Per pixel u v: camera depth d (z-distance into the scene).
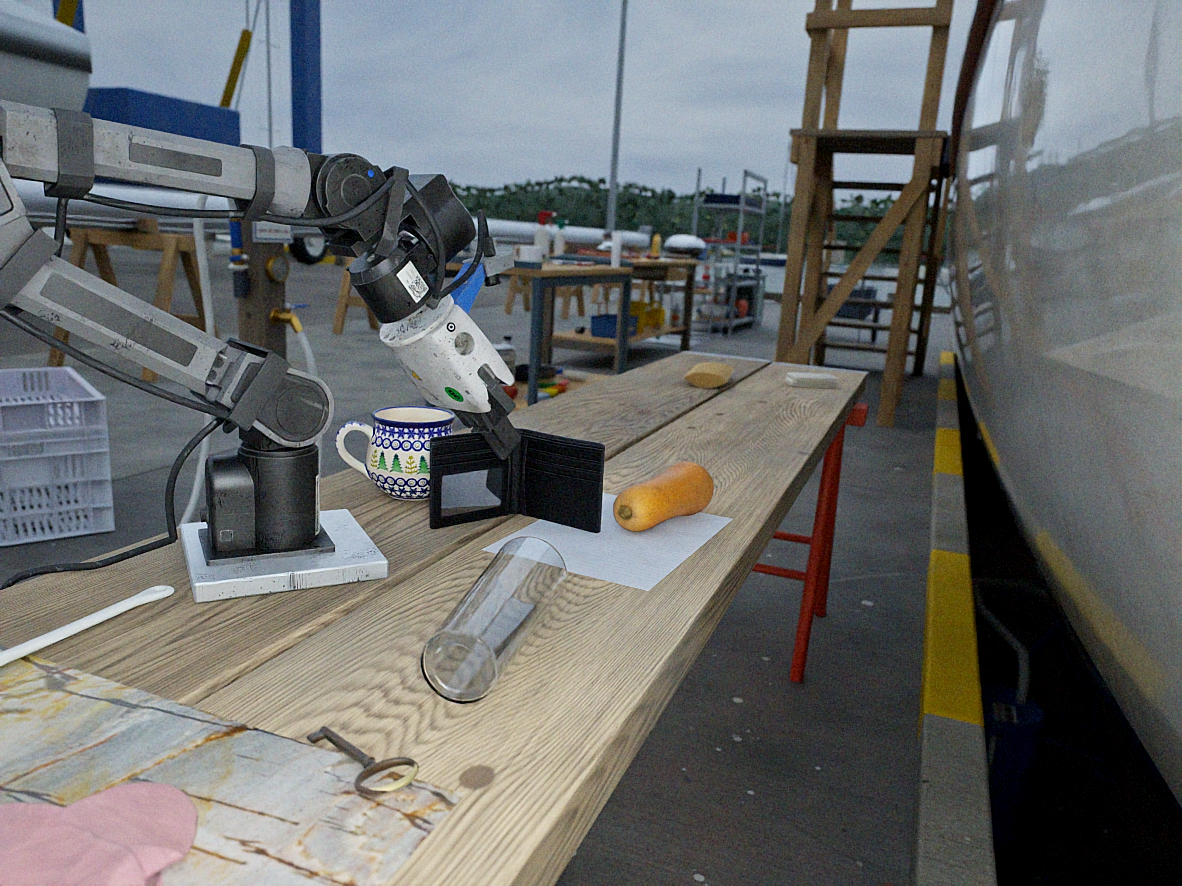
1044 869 3.688
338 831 0.417
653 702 0.592
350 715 0.519
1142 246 0.640
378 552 0.736
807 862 1.360
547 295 6.322
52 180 0.565
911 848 1.408
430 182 0.746
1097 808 4.129
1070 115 0.848
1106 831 3.963
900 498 3.453
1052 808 4.107
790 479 1.119
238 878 0.384
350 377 5.389
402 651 0.601
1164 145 0.594
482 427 0.852
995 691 3.928
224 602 0.660
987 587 6.857
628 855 1.351
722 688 1.880
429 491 0.923
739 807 1.483
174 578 0.697
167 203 5.144
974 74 2.128
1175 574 0.641
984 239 1.500
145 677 0.547
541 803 0.449
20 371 2.821
